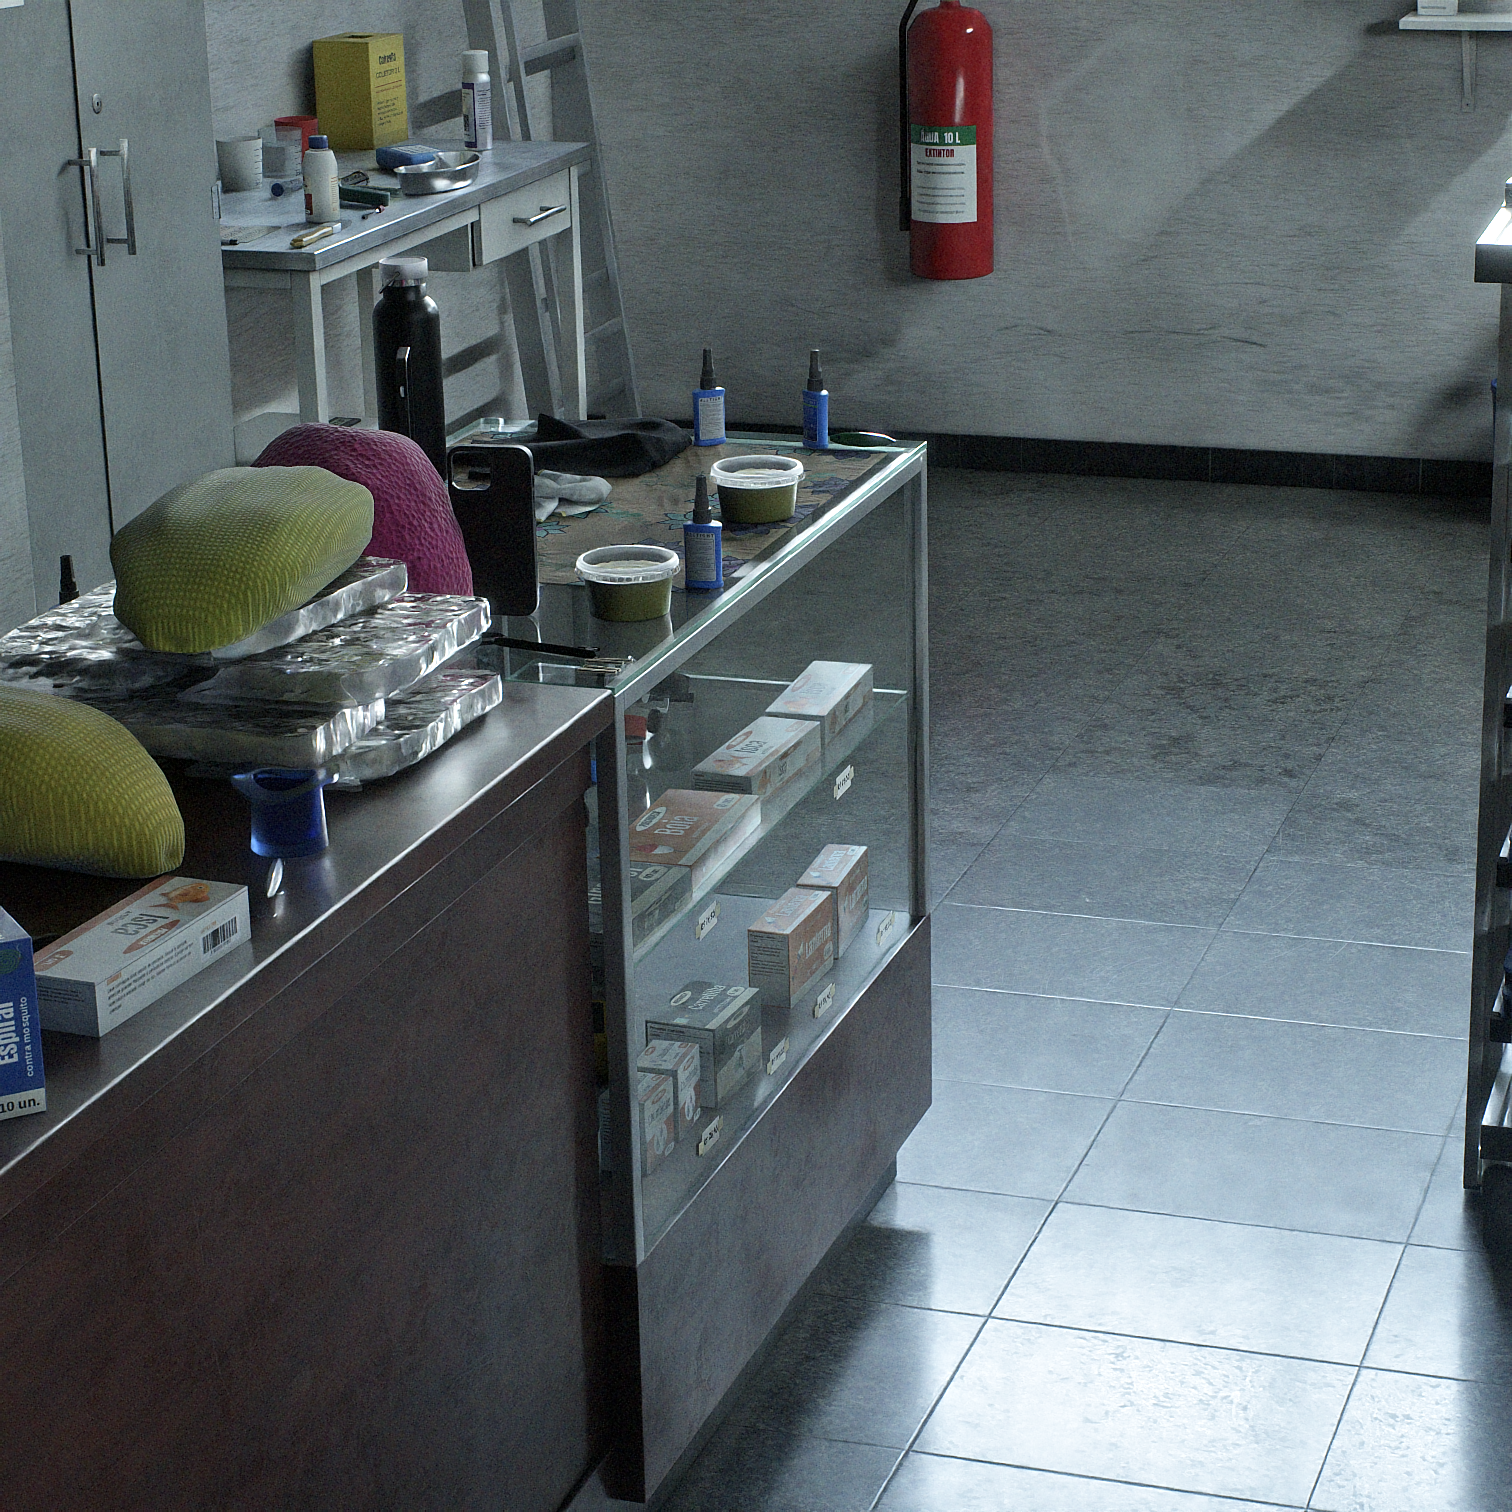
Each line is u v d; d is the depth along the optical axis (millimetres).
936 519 7373
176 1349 2510
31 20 4952
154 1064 2380
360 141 6659
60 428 5118
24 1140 2243
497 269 7649
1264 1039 4694
